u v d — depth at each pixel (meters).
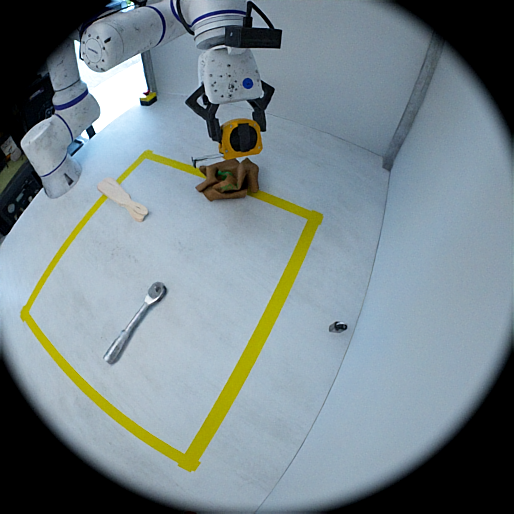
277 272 0.643
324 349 0.544
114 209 0.727
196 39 0.300
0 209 0.852
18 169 0.946
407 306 0.349
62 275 0.598
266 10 0.600
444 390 0.159
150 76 1.033
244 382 0.501
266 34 0.243
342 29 0.563
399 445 0.165
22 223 0.687
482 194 0.217
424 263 0.348
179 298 0.596
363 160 0.892
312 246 0.685
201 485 0.350
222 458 0.398
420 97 0.595
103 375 0.473
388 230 0.642
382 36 0.514
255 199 0.760
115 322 0.549
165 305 0.584
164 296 0.595
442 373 0.179
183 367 0.510
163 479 0.346
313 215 0.739
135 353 0.515
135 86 2.846
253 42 0.246
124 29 0.223
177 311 0.578
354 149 0.924
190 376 0.500
